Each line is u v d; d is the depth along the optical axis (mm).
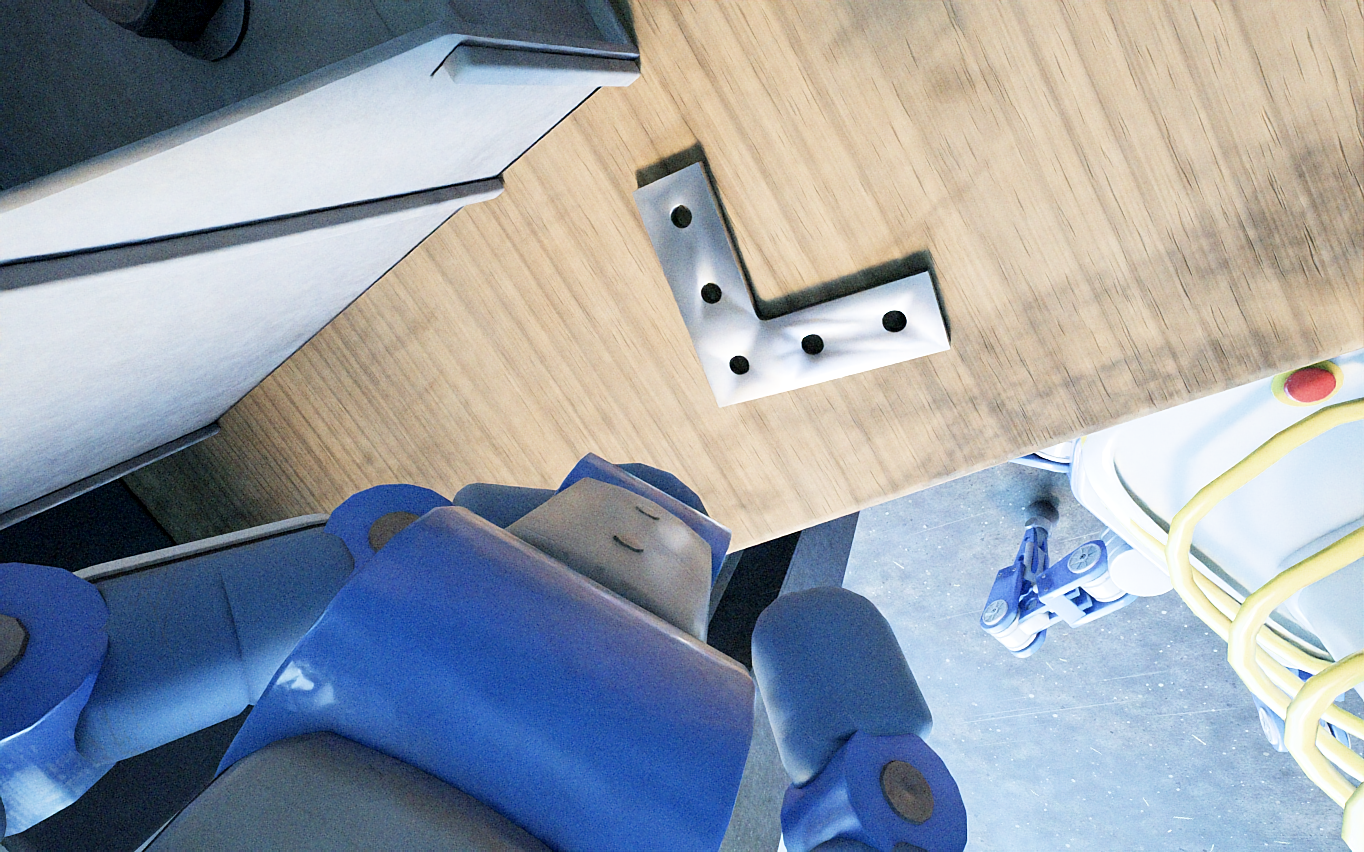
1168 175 131
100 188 84
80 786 64
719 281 167
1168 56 124
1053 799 1279
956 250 149
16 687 55
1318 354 135
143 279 114
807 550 782
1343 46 116
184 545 69
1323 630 632
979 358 157
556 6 139
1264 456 598
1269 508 680
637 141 164
